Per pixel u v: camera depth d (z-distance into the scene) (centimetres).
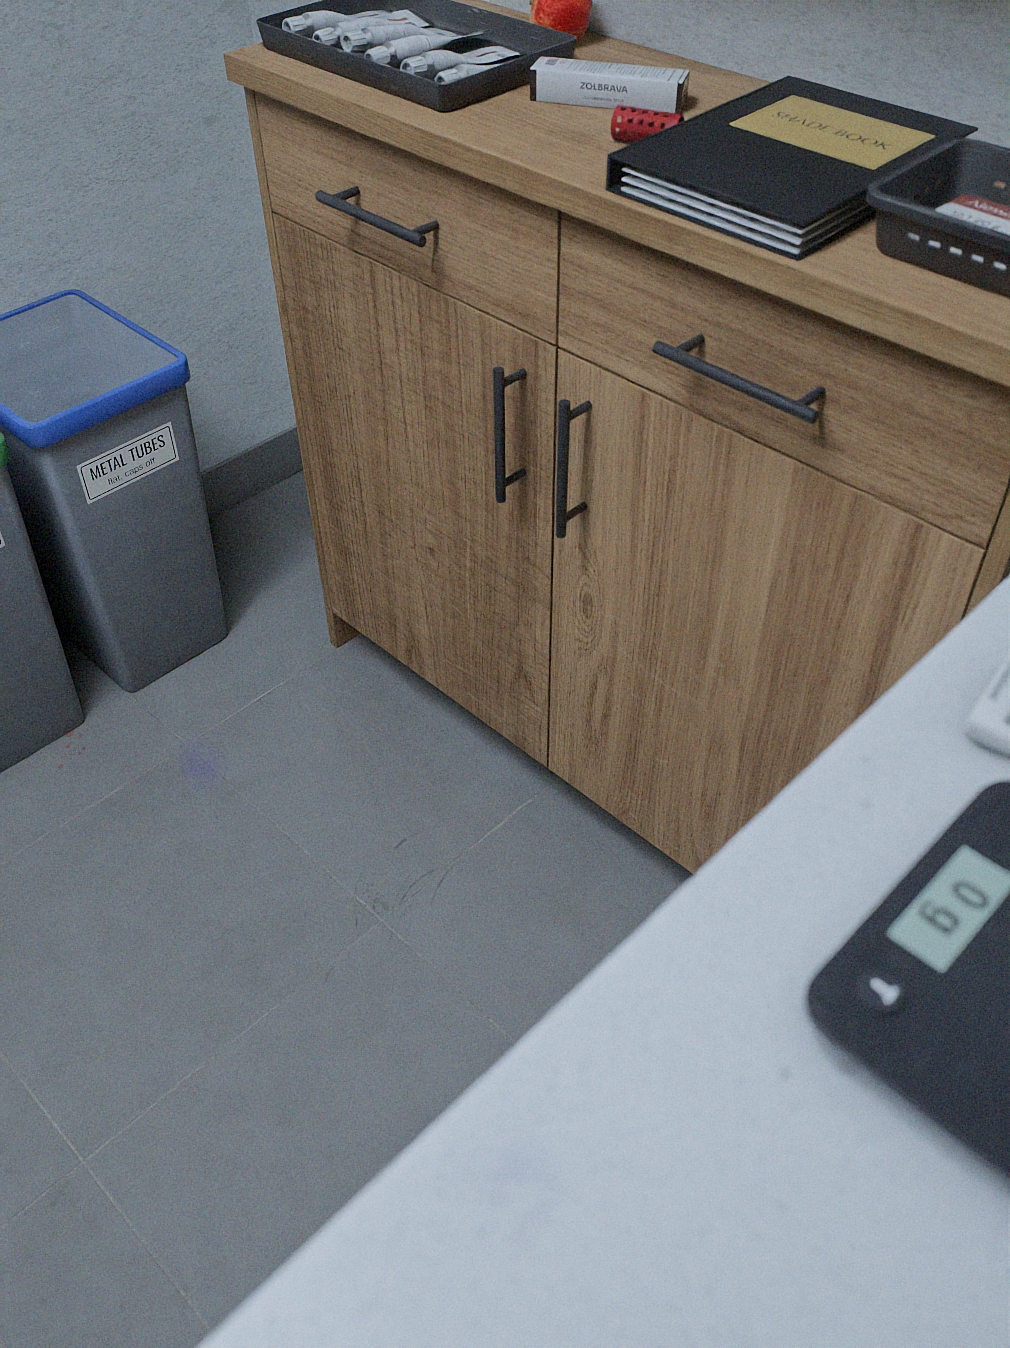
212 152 186.0
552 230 112.6
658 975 48.4
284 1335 39.0
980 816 51.8
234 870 164.6
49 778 177.1
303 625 200.7
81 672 193.2
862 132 104.5
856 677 114.0
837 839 53.2
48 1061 144.6
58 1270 127.3
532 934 156.5
